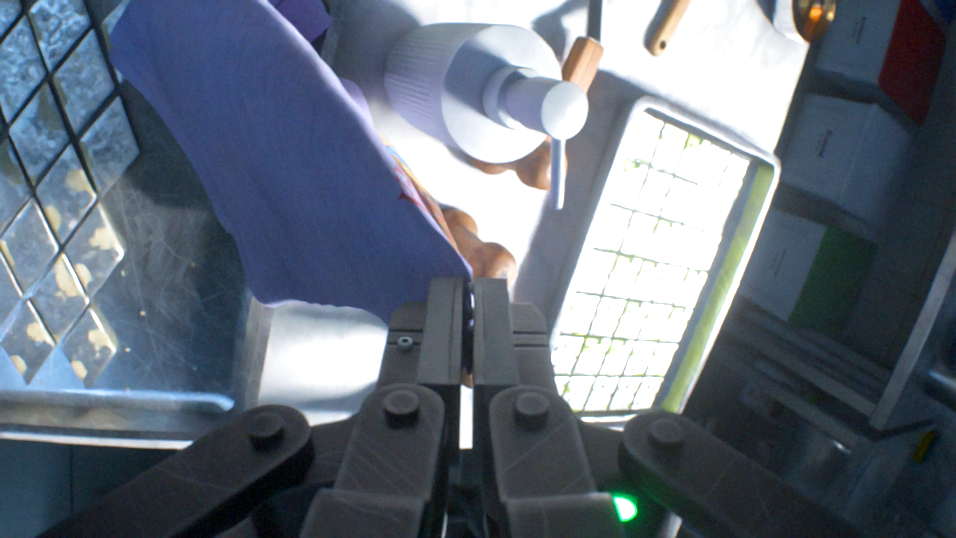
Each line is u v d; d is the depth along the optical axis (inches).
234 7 8.34
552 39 17.65
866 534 2.44
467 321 4.58
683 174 21.29
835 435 52.60
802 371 56.81
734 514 2.62
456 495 69.77
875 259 72.28
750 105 23.03
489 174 17.78
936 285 45.83
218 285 15.37
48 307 13.03
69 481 47.97
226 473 2.78
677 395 26.34
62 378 14.00
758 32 21.81
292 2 12.59
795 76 23.87
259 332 15.34
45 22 10.86
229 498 2.65
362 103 12.96
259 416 3.09
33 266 12.53
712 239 23.45
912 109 61.36
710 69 21.24
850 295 68.19
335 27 13.45
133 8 11.01
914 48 57.36
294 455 2.95
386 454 2.97
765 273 66.42
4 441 43.64
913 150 64.78
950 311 47.77
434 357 3.80
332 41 13.54
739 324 64.13
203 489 2.67
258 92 7.00
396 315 4.52
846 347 72.44
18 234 12.11
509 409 3.31
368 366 18.80
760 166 23.97
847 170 58.70
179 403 15.91
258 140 7.07
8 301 12.45
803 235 62.61
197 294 15.17
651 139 19.89
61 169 12.17
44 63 11.27
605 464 3.20
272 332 16.79
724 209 24.24
